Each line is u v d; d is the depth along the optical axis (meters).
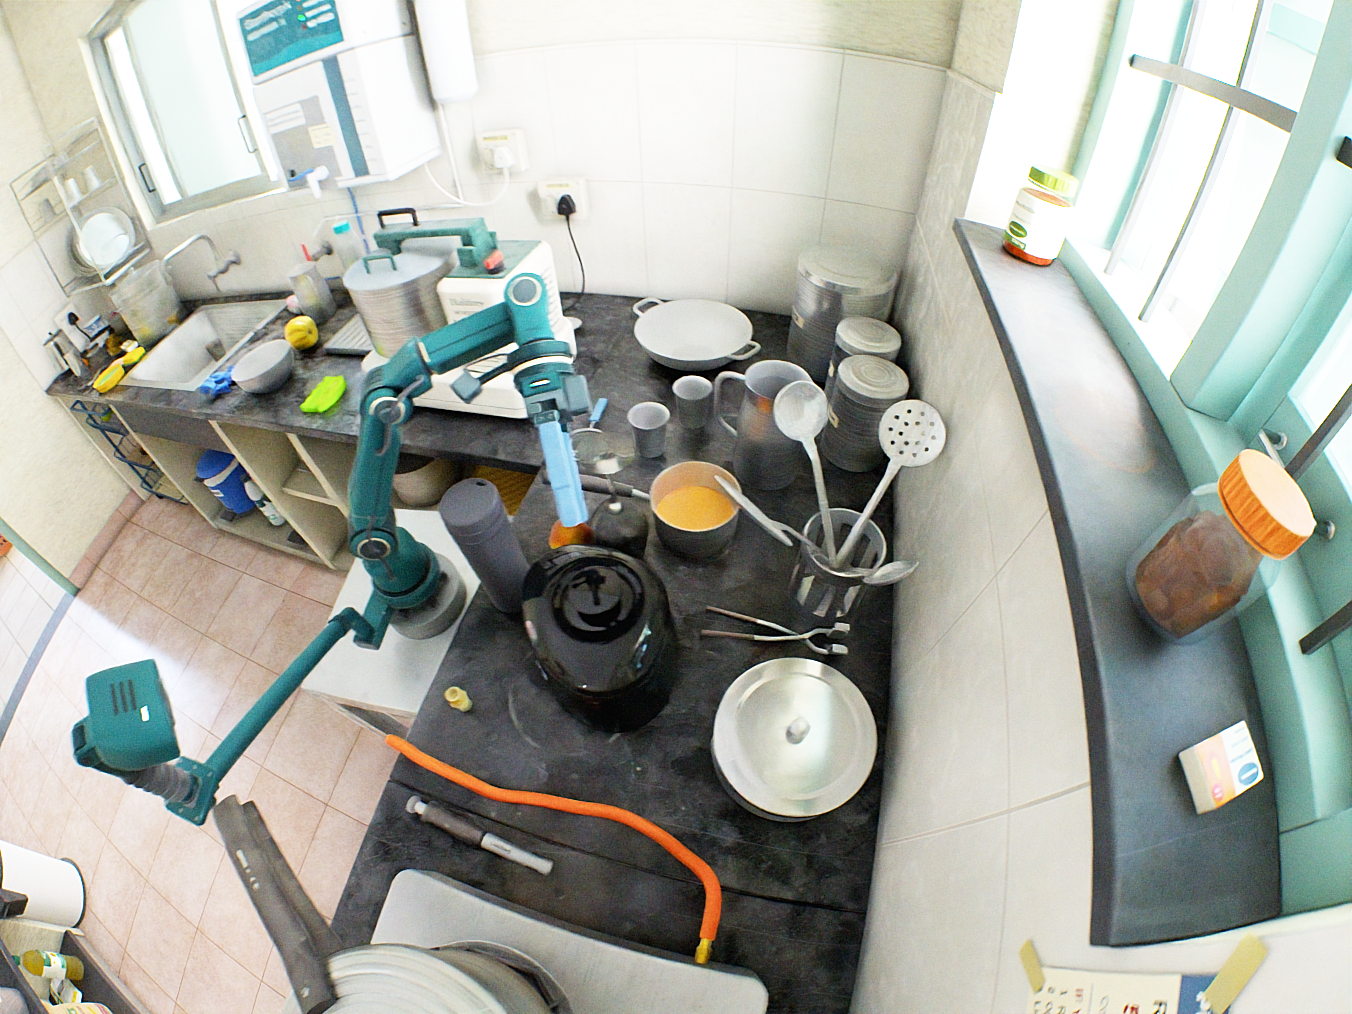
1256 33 0.153
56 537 1.510
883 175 0.895
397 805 0.563
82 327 1.459
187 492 1.697
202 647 1.543
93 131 0.922
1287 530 0.155
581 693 0.544
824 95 0.802
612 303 1.256
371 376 0.524
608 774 0.599
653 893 0.513
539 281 0.494
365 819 1.243
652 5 0.729
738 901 0.506
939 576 0.562
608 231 1.142
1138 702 0.215
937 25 0.642
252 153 1.081
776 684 0.600
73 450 1.557
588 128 0.949
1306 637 0.186
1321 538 0.206
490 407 0.954
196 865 1.070
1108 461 0.322
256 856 0.297
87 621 1.566
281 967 0.939
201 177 1.177
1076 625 0.260
